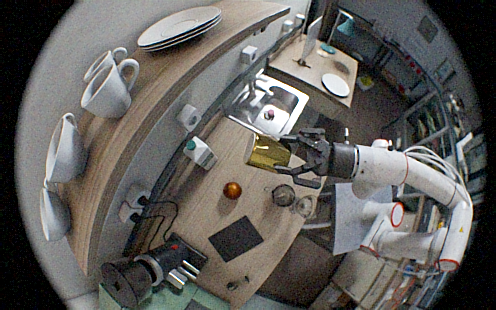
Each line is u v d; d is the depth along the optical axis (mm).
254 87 705
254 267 525
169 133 451
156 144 417
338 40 2159
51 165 62
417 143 811
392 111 1832
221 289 489
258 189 620
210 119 645
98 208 103
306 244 1332
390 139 1358
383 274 556
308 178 630
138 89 143
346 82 804
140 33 162
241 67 614
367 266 785
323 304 973
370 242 398
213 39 167
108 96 92
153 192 501
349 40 1981
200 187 622
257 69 766
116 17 86
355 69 859
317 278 1200
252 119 864
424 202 541
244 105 788
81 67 90
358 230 576
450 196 100
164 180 542
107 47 118
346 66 860
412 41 804
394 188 993
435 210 407
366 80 1799
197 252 518
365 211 572
